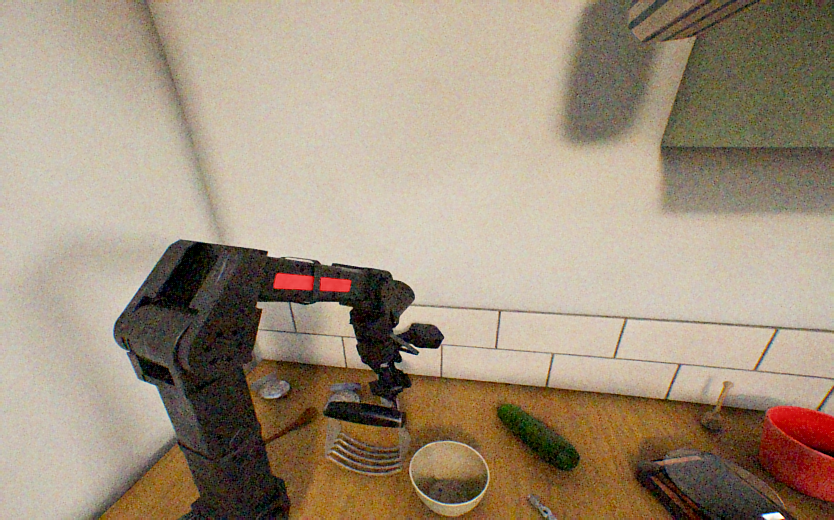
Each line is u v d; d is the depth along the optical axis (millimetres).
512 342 670
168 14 532
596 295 604
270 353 812
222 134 601
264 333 786
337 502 492
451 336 691
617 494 494
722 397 576
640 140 488
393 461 540
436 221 599
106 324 494
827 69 266
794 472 490
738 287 553
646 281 576
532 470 531
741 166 480
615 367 651
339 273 403
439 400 681
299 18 500
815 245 508
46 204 421
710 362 610
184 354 240
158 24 542
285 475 535
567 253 580
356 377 756
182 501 503
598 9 436
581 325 625
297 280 345
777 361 587
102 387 496
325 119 556
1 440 402
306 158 592
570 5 439
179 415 292
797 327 565
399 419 483
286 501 387
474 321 665
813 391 599
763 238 515
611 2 431
